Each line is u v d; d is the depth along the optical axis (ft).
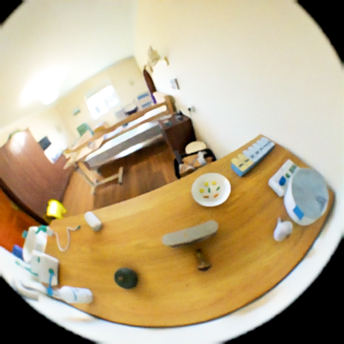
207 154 3.357
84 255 0.849
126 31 4.673
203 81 2.560
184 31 1.805
